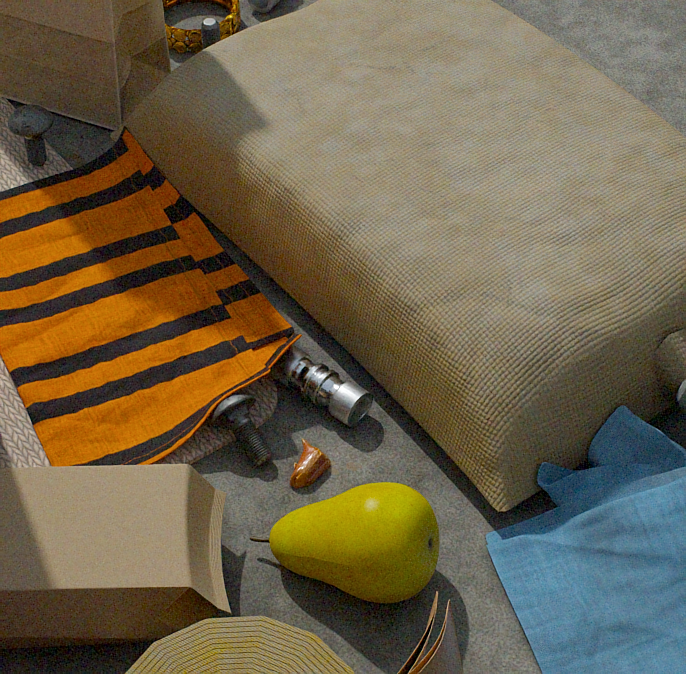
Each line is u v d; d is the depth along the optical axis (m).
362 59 1.092
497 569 0.916
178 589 0.854
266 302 1.068
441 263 0.961
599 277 0.958
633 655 0.878
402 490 0.881
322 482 0.965
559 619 0.892
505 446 0.924
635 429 0.945
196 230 1.113
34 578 0.849
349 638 0.890
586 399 0.937
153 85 1.221
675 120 1.195
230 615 0.901
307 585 0.914
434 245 0.970
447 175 1.008
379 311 0.974
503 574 0.913
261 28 1.134
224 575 0.920
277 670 0.820
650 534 0.919
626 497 0.934
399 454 0.979
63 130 1.197
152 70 1.219
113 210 1.122
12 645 0.877
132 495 0.888
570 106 1.058
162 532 0.874
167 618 0.874
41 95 1.201
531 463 0.930
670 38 1.265
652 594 0.902
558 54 1.102
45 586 0.846
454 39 1.108
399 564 0.862
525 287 0.946
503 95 1.062
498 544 0.925
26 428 0.992
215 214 1.094
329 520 0.881
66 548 0.863
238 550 0.932
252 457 0.967
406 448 0.982
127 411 0.996
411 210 0.990
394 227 0.982
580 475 0.936
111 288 1.069
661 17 1.284
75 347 1.033
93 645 0.889
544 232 0.976
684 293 0.963
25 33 1.168
